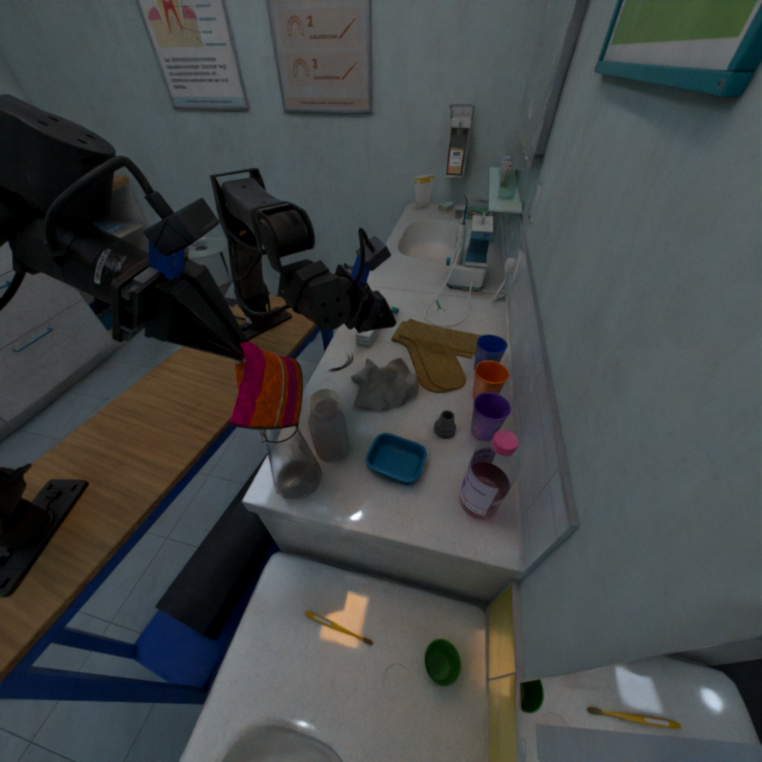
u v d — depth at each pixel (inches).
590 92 23.43
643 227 13.68
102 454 26.48
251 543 44.36
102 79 68.78
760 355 7.74
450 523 22.28
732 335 8.59
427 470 25.12
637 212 14.36
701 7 11.61
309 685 23.57
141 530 23.27
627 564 11.23
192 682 37.49
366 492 23.92
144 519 23.20
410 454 26.01
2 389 65.29
